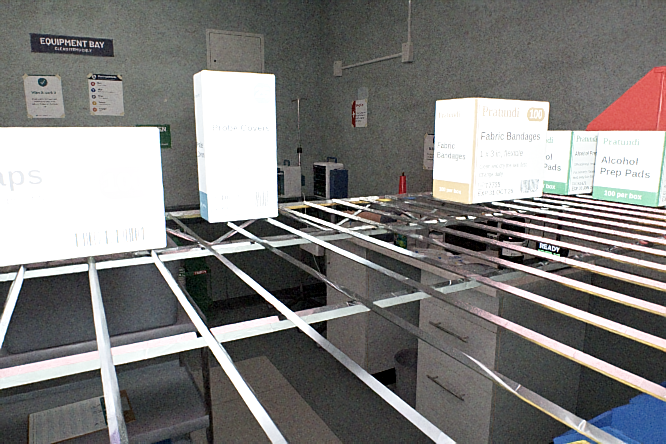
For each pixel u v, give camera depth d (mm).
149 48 3317
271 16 3711
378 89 3295
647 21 1730
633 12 1771
